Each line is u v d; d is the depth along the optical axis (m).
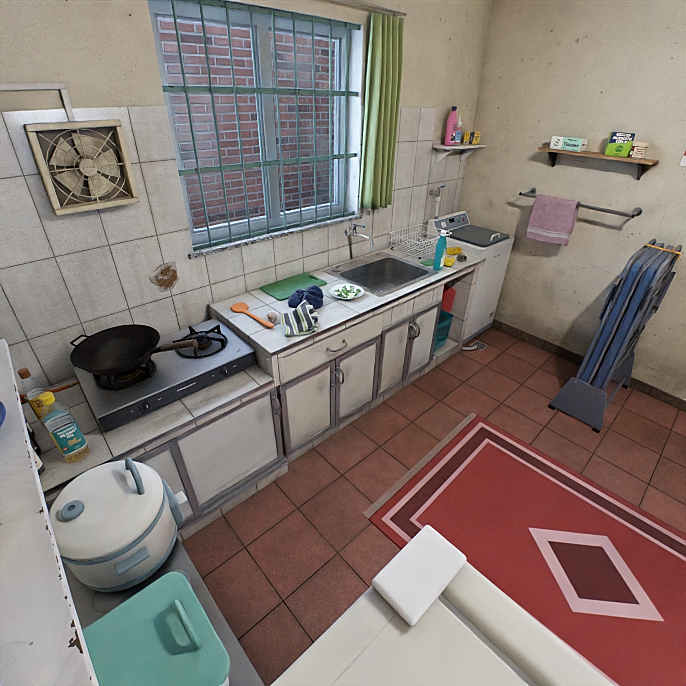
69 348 1.573
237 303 1.921
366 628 0.370
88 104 1.285
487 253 2.702
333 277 2.264
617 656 1.316
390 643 0.359
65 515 0.785
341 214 2.355
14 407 0.597
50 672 0.312
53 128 1.198
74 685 0.306
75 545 0.752
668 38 1.887
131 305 1.682
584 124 2.330
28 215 1.295
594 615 1.437
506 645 0.363
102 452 1.289
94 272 1.522
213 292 1.942
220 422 1.580
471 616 0.387
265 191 1.921
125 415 1.370
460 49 2.429
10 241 1.289
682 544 1.678
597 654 1.324
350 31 1.949
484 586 0.409
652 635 1.369
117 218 1.499
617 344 2.057
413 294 2.153
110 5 1.206
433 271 2.369
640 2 1.911
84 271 1.495
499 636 0.369
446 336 2.887
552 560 1.630
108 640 0.590
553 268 2.809
